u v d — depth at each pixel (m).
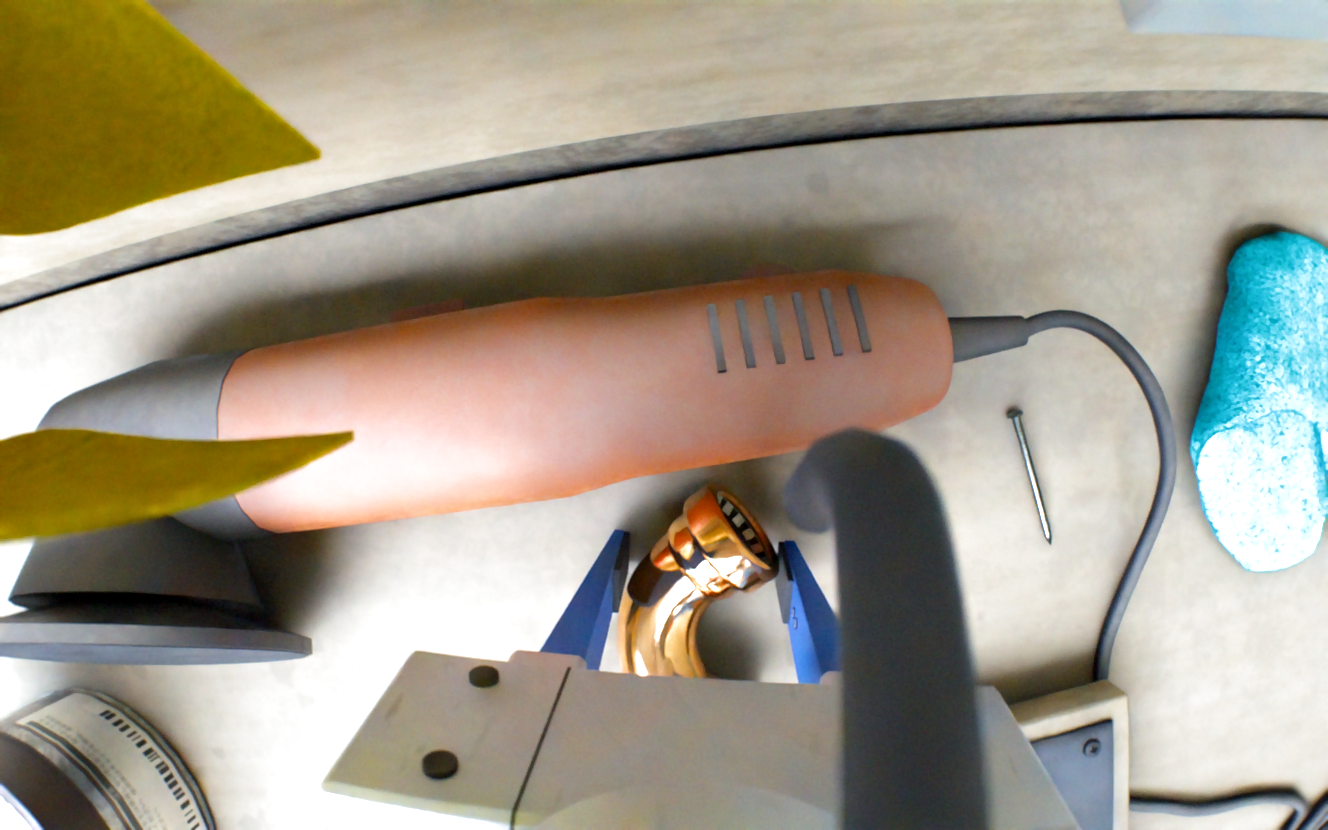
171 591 0.193
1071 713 0.236
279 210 0.251
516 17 0.127
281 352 0.217
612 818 0.094
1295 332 0.228
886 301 0.210
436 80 0.147
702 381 0.204
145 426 0.203
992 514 0.259
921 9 0.140
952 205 0.257
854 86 0.182
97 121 0.053
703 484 0.263
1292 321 0.228
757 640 0.264
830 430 0.215
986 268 0.258
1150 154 0.254
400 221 0.265
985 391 0.259
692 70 0.163
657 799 0.096
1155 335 0.255
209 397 0.207
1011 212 0.257
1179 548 0.257
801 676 0.196
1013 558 0.259
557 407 0.202
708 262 0.261
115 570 0.186
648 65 0.157
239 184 0.181
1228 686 0.257
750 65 0.163
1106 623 0.255
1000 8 0.141
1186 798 0.258
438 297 0.265
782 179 0.260
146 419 0.204
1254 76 0.179
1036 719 0.237
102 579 0.182
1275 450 0.246
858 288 0.212
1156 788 0.259
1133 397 0.256
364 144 0.174
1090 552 0.258
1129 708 0.259
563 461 0.208
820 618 0.197
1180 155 0.253
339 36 0.120
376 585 0.269
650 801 0.096
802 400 0.207
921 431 0.260
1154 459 0.256
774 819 0.093
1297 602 0.254
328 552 0.269
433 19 0.122
